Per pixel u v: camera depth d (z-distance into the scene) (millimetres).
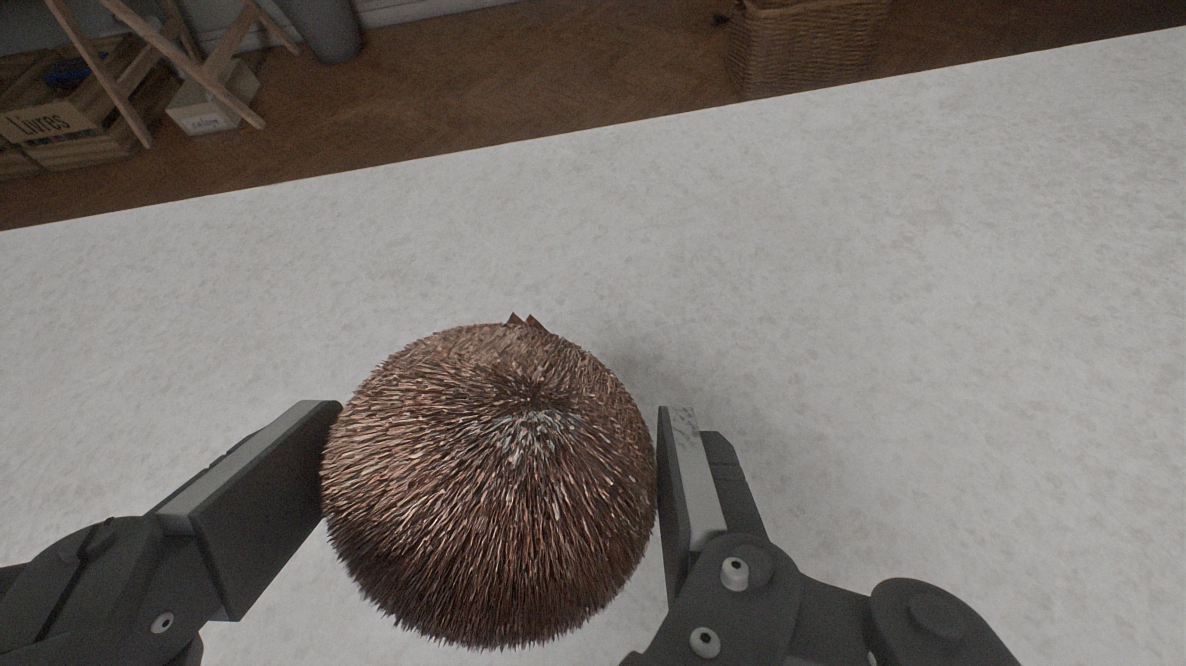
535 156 370
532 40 1952
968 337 245
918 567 194
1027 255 267
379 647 202
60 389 302
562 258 309
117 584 56
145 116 1921
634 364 260
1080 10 1596
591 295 290
